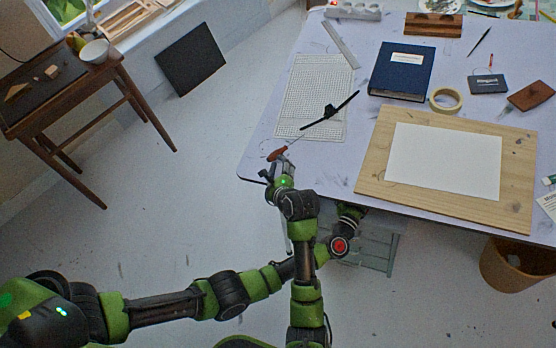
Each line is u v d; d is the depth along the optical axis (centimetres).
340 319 160.4
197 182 212.7
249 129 226.4
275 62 253.8
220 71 259.2
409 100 122.1
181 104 248.9
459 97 116.4
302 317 91.8
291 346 85.4
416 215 101.3
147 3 234.9
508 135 107.5
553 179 98.0
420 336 151.0
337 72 134.6
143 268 190.2
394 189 105.2
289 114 128.1
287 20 276.0
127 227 205.2
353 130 120.1
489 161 104.1
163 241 196.5
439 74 126.0
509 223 94.2
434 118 115.4
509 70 121.6
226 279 96.4
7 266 206.0
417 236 173.3
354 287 166.5
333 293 166.8
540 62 121.0
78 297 70.9
